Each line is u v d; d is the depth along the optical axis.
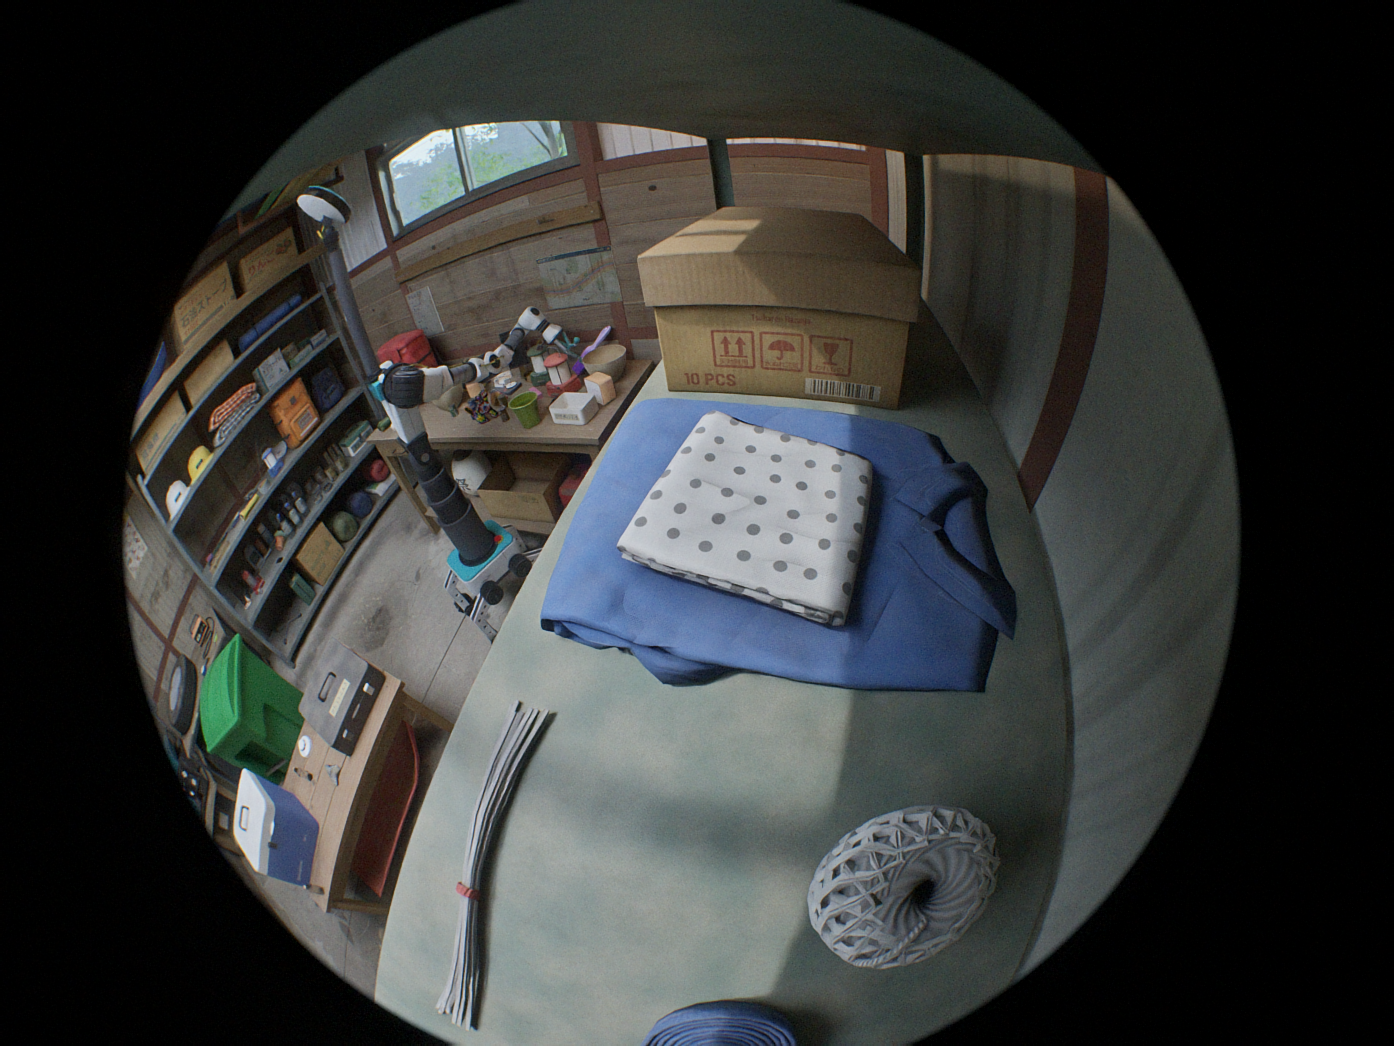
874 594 0.274
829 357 0.413
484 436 1.572
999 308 0.389
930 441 0.388
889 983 0.104
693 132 0.458
